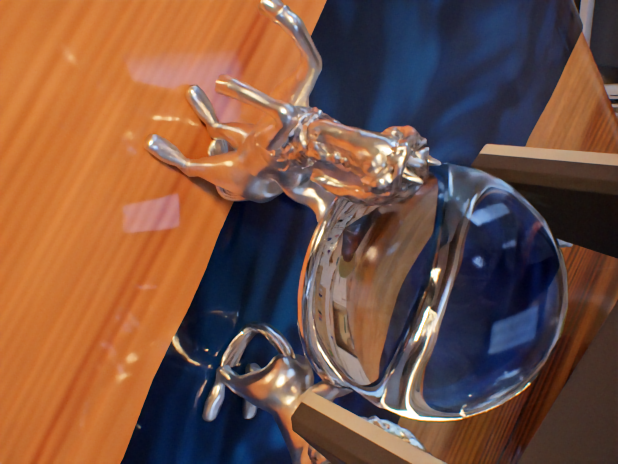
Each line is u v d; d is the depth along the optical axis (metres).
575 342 0.423
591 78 0.363
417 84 0.260
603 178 0.165
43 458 0.181
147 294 0.193
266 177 0.176
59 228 0.171
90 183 0.174
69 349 0.180
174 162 0.186
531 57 0.315
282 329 0.235
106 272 0.183
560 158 0.176
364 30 0.233
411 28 0.250
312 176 0.162
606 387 0.122
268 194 0.182
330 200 0.176
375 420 0.190
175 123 0.188
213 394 0.215
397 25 0.245
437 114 0.273
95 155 0.173
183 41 0.185
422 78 0.261
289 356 0.208
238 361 0.221
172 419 0.209
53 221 0.169
